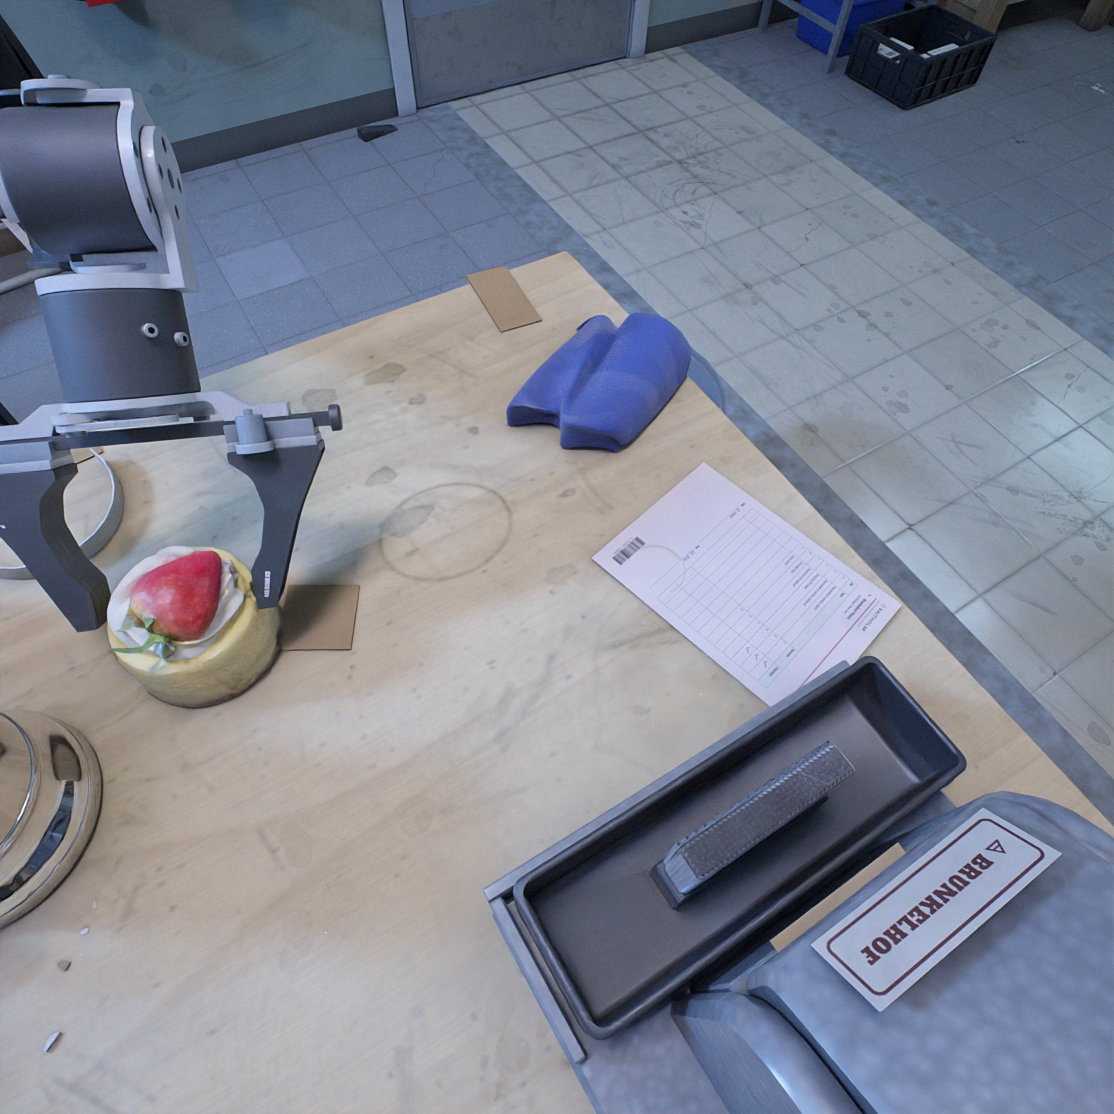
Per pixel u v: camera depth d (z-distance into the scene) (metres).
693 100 2.475
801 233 2.088
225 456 0.453
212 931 0.313
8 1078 0.281
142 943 0.309
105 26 1.776
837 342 1.844
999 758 0.370
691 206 2.135
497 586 0.412
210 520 0.427
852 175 2.267
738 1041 0.199
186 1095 0.282
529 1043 0.297
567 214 2.086
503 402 0.487
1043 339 1.889
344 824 0.340
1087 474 1.645
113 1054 0.288
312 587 0.405
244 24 1.930
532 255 1.978
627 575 0.418
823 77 2.610
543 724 0.370
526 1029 0.299
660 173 2.222
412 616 0.400
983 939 0.189
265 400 0.480
